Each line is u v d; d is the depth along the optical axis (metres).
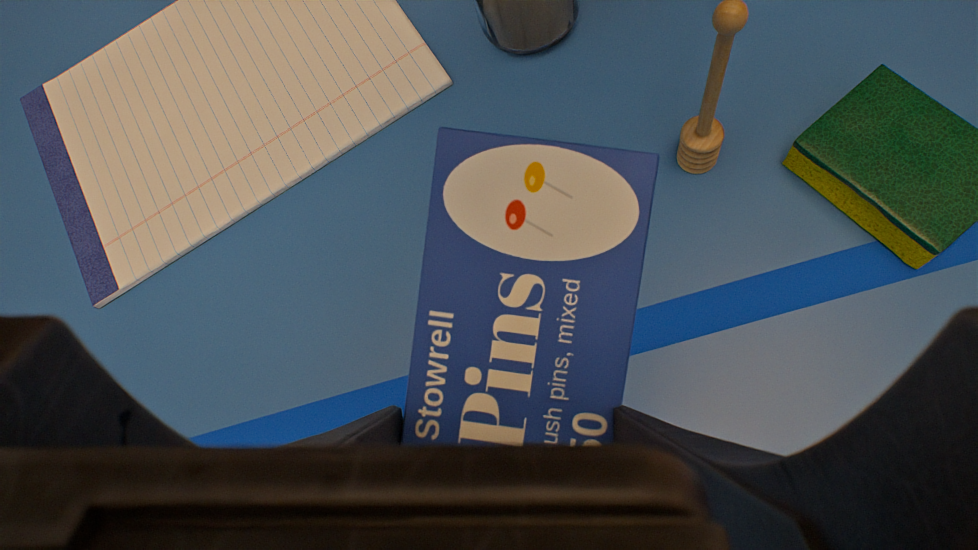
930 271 0.287
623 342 0.141
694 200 0.319
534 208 0.139
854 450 0.052
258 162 0.372
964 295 0.282
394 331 0.330
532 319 0.141
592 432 0.143
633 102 0.342
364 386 0.324
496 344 0.142
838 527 0.055
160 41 0.416
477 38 0.375
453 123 0.361
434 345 0.143
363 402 0.322
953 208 0.271
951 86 0.311
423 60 0.370
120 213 0.380
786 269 0.300
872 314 0.287
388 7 0.387
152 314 0.362
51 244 0.391
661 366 0.298
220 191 0.371
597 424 0.143
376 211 0.353
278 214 0.366
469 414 0.144
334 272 0.347
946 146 0.279
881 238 0.292
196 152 0.383
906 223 0.273
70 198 0.391
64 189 0.394
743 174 0.318
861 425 0.051
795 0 0.341
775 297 0.297
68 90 0.419
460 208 0.140
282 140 0.373
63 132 0.409
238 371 0.341
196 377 0.345
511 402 0.143
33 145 0.419
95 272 0.371
